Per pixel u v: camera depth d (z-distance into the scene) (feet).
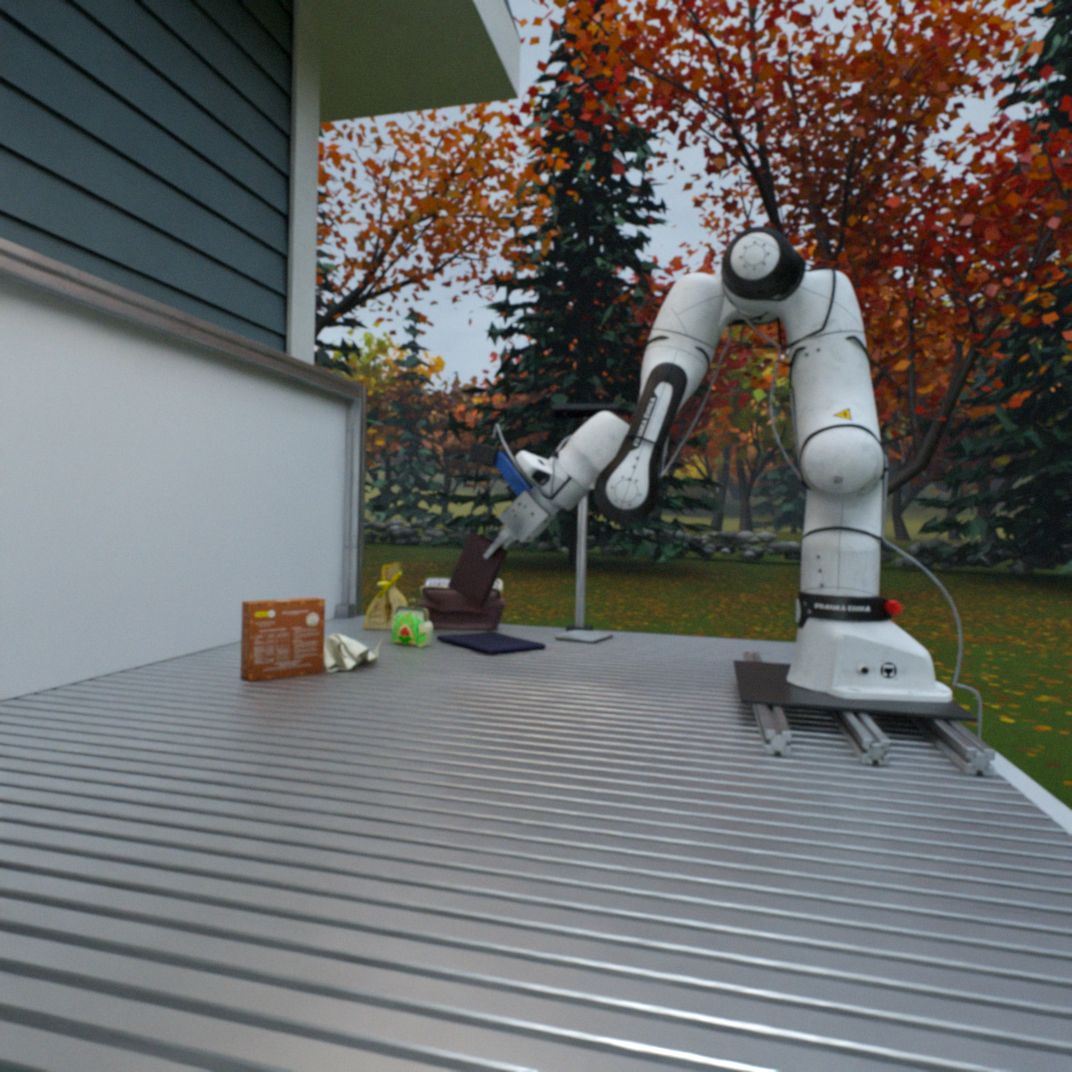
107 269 4.301
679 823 2.155
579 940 1.539
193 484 4.494
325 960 1.446
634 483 3.563
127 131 4.400
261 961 1.437
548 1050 1.217
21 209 3.743
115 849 1.894
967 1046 1.253
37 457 3.444
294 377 5.460
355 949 1.485
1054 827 2.200
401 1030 1.255
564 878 1.804
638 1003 1.342
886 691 3.329
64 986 1.346
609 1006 1.349
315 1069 1.161
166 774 2.445
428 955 1.472
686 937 1.561
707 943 1.540
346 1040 1.247
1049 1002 1.376
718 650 5.165
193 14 4.921
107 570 3.867
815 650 3.473
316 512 5.919
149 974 1.388
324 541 6.057
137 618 4.082
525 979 1.403
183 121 4.846
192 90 4.907
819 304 3.470
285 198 5.992
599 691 3.810
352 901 1.703
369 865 1.844
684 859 1.933
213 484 4.676
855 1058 1.217
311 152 6.229
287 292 6.042
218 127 5.202
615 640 5.476
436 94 7.306
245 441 4.985
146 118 4.562
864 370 3.455
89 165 4.145
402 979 1.393
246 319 5.565
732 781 2.521
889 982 1.430
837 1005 1.355
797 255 3.446
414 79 7.066
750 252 3.404
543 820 2.150
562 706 3.507
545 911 1.649
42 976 1.399
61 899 1.649
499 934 1.553
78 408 3.659
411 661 4.482
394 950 1.486
